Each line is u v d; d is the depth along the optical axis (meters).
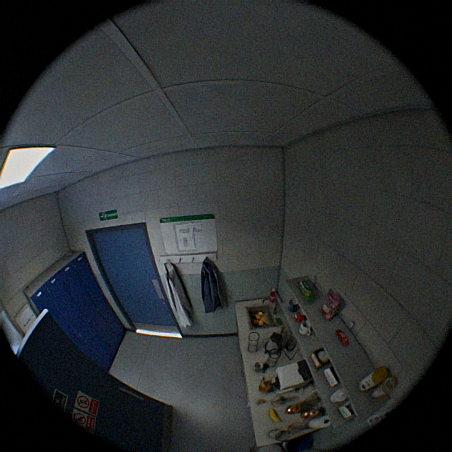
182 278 1.766
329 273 0.846
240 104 0.500
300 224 1.243
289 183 1.360
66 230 1.434
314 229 1.026
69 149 0.428
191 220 1.538
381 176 0.385
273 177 1.444
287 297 1.573
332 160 0.703
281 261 1.759
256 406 0.615
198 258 1.660
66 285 1.074
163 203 1.461
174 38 0.105
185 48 0.149
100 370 0.426
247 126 0.794
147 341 2.006
